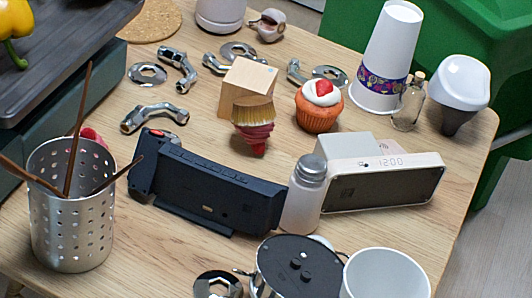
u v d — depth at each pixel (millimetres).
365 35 1743
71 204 824
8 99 930
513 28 1411
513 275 2002
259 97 1096
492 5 1434
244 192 944
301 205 974
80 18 1076
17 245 923
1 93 934
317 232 1023
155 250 955
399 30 1136
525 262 2043
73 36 1042
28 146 966
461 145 1208
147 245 959
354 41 1781
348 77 1288
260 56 1289
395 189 1049
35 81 962
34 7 1078
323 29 1865
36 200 836
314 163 956
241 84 1114
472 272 1986
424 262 1015
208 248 972
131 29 1270
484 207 2175
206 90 1200
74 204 825
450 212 1093
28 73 970
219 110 1150
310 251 925
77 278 904
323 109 1133
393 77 1188
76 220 843
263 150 1098
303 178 955
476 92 1165
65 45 1026
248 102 1076
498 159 2017
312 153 1070
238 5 1277
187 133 1121
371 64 1188
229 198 958
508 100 1887
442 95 1164
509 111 1933
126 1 1124
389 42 1152
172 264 944
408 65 1187
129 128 1084
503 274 1999
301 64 1292
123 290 903
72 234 858
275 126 1165
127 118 1090
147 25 1285
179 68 1229
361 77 1214
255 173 1084
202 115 1155
